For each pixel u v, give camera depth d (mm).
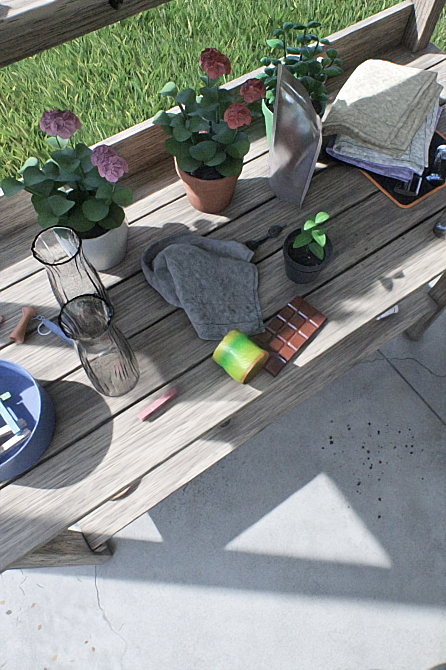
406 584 1407
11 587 1393
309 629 1356
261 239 888
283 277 860
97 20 685
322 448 1575
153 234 897
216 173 846
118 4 636
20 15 488
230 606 1378
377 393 1659
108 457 720
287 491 1516
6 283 848
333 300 840
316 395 1654
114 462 717
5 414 711
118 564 1422
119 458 719
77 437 733
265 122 1027
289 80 783
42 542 670
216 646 1336
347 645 1340
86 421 743
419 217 921
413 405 1642
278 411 1371
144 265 831
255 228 906
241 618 1365
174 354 793
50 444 727
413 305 1525
